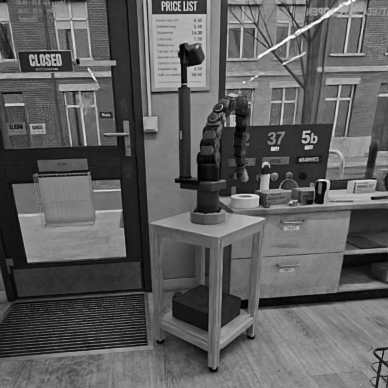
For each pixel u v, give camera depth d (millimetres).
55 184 2049
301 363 1591
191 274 2355
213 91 1936
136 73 1865
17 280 2257
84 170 2039
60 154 1993
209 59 1864
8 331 1932
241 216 1607
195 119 1983
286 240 1906
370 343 1722
